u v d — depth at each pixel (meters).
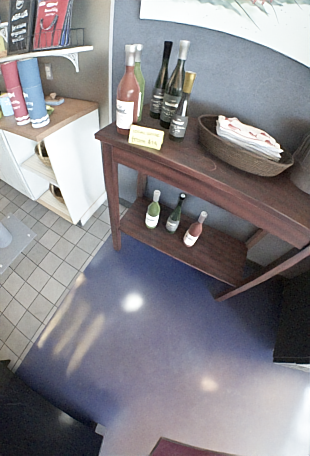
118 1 0.464
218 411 0.781
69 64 0.802
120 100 0.501
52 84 0.954
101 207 1.615
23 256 1.247
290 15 0.280
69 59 0.775
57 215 1.508
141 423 0.721
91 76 0.826
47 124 0.755
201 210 1.243
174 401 0.823
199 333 1.101
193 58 0.585
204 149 0.615
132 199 1.518
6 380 0.586
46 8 0.468
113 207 0.944
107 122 1.039
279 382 0.878
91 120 0.976
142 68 0.704
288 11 0.273
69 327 1.024
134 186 1.385
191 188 0.626
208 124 0.657
